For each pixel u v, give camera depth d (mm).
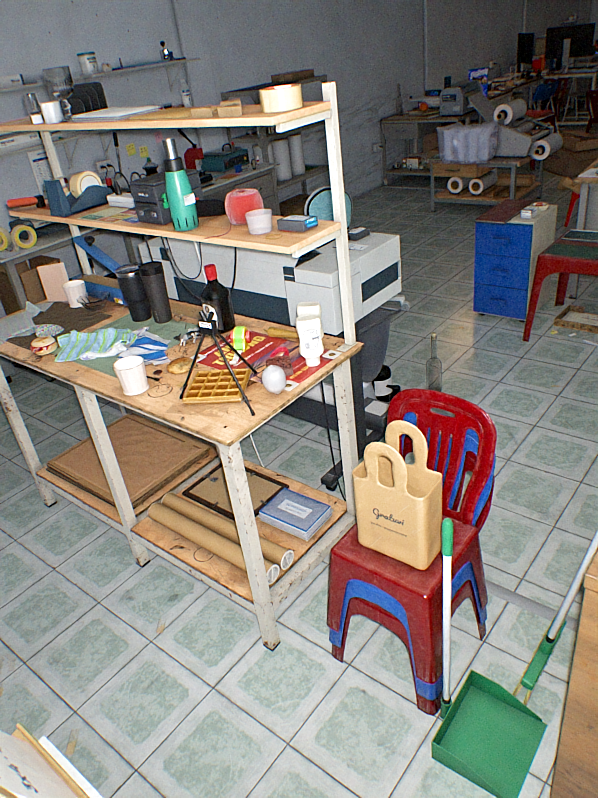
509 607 2019
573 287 3935
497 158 5530
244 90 4952
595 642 1061
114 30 4267
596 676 1097
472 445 1697
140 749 1759
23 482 2960
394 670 1875
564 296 3878
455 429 1704
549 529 2292
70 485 2550
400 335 3826
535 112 7137
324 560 2294
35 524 2678
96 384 1867
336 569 1731
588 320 3672
